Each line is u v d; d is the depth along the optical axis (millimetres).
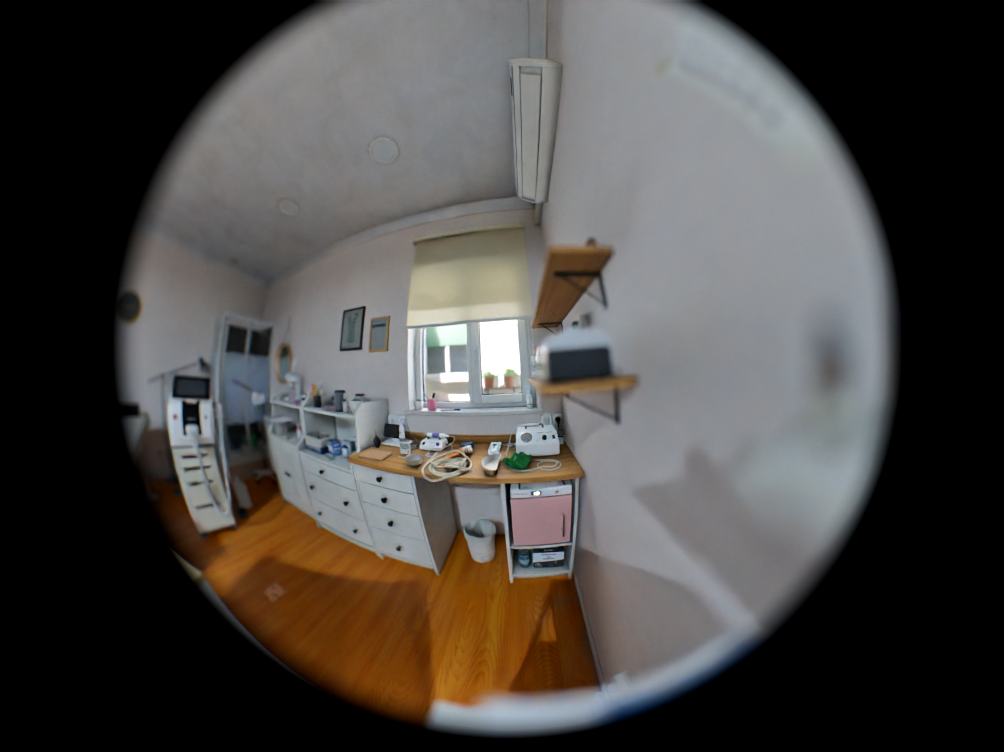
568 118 437
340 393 1061
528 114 517
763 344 104
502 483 747
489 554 848
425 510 809
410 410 1304
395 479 799
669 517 209
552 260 480
